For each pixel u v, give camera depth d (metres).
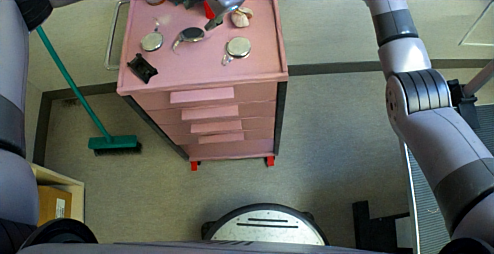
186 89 0.790
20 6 0.294
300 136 1.559
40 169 1.101
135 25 0.856
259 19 0.831
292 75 1.672
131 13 0.855
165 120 0.979
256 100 0.879
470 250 0.168
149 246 0.144
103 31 1.204
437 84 0.386
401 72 0.423
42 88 1.596
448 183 0.271
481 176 0.238
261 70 0.774
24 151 0.248
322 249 0.183
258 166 1.519
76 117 1.680
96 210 1.480
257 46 0.800
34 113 1.544
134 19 0.865
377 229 1.292
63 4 0.348
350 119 1.572
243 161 1.533
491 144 0.642
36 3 0.313
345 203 1.424
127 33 0.827
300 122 1.585
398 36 0.439
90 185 1.530
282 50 0.771
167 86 0.758
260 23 0.826
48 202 1.206
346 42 1.401
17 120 0.244
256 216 1.178
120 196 1.502
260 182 1.491
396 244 1.256
